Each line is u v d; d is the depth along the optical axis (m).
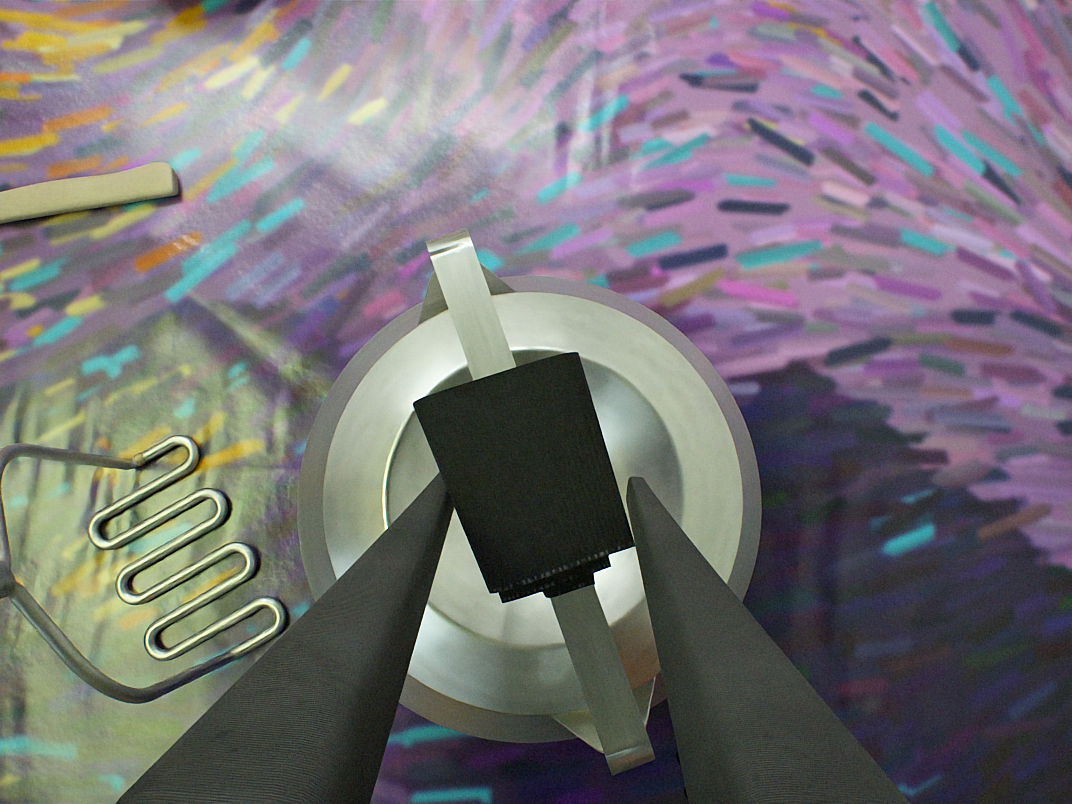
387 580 0.125
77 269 0.340
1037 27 0.372
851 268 0.352
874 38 0.368
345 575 0.126
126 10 0.358
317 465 0.271
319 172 0.350
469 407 0.157
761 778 0.084
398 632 0.114
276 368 0.337
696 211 0.353
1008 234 0.357
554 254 0.348
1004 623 0.332
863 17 0.370
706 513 0.235
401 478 0.232
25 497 0.326
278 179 0.349
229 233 0.345
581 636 0.180
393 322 0.289
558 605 0.180
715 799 0.089
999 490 0.340
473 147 0.354
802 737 0.092
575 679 0.229
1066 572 0.336
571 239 0.349
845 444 0.341
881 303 0.350
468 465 0.159
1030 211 0.359
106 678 0.226
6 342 0.335
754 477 0.283
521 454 0.161
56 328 0.336
